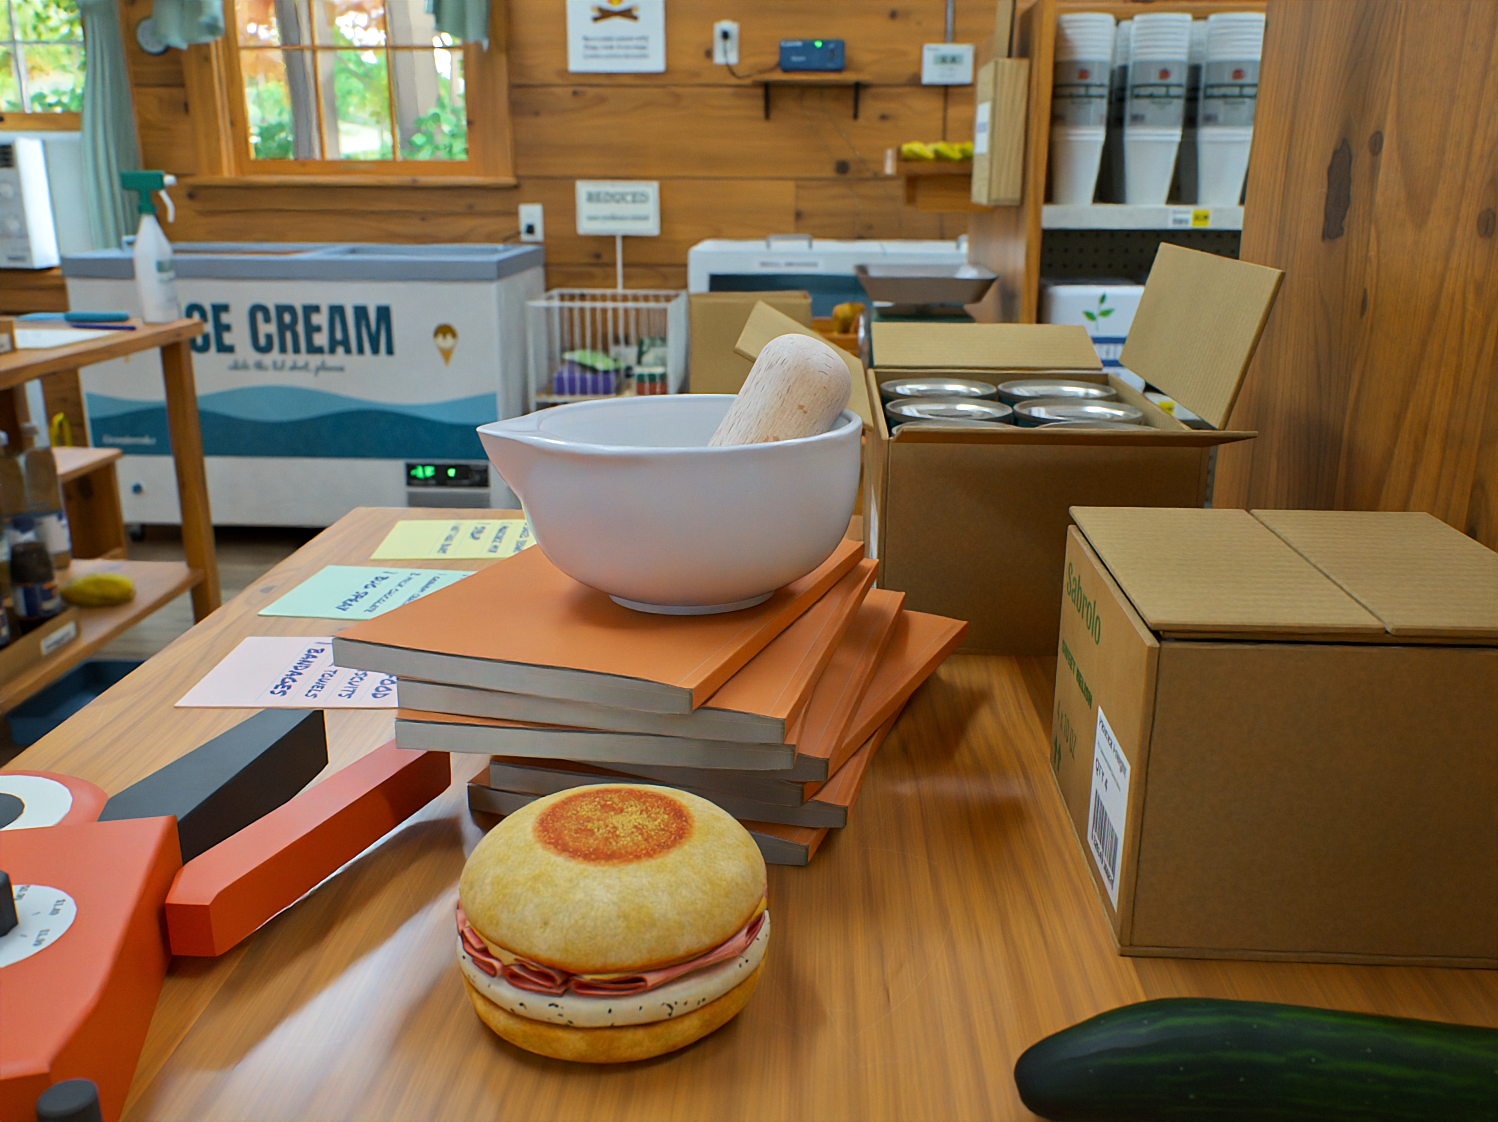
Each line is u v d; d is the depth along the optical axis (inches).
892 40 162.55
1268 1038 13.79
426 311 147.94
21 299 177.49
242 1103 14.94
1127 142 76.59
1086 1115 14.10
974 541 27.95
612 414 23.21
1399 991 17.04
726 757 18.58
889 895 19.24
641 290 173.16
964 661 28.31
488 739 19.04
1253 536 20.08
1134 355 34.73
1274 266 33.60
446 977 17.26
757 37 163.33
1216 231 88.21
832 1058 15.73
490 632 19.86
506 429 20.23
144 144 171.29
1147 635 16.77
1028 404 32.84
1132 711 17.21
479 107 166.92
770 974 17.35
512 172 169.05
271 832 18.37
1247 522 20.87
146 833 17.51
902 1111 14.85
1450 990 17.07
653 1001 15.04
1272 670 16.46
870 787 22.57
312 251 169.79
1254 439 34.87
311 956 17.71
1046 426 29.85
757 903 15.95
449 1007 16.65
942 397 33.39
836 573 23.52
